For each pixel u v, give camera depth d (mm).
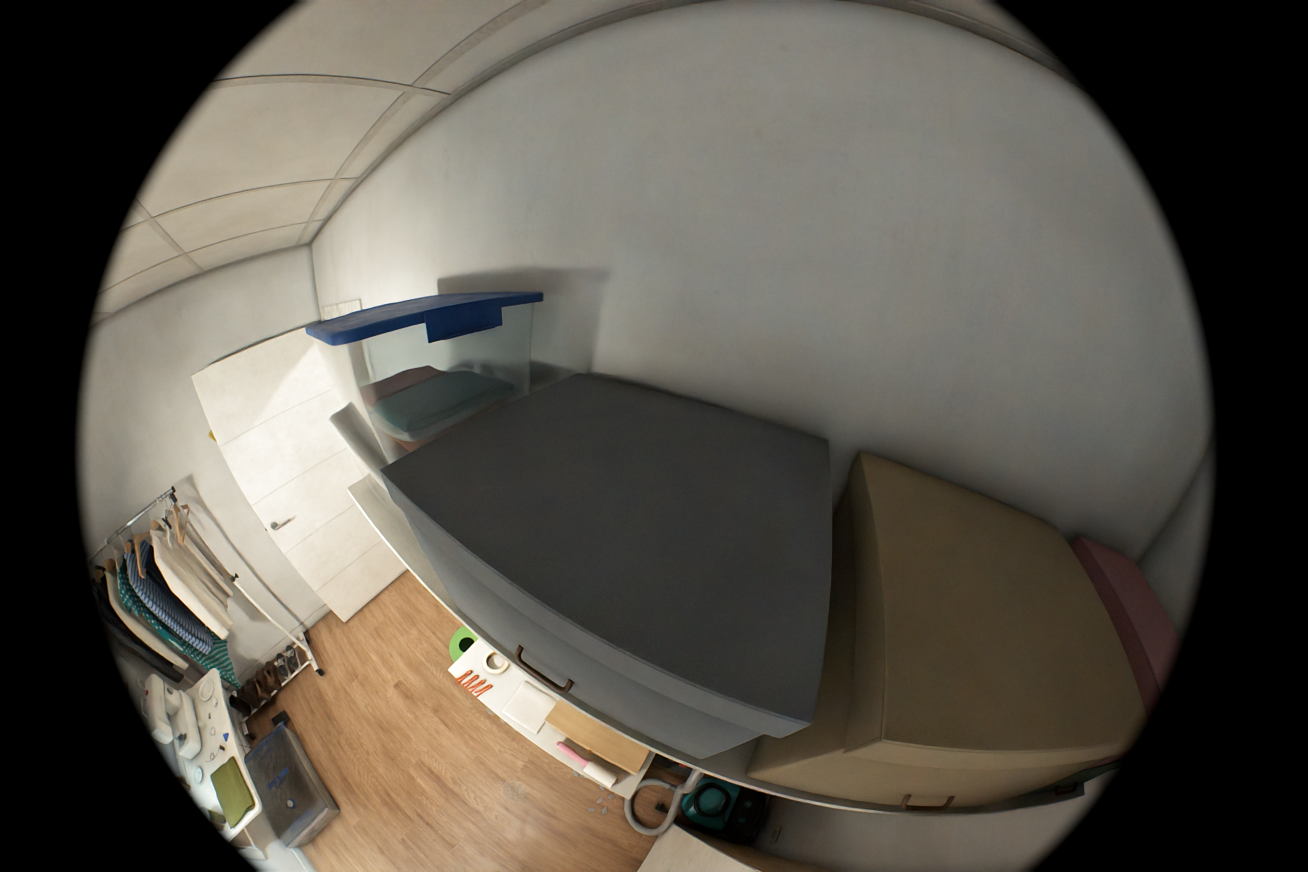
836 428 338
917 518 219
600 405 363
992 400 223
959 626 125
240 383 758
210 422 623
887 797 129
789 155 221
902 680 106
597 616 146
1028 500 225
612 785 621
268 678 820
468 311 293
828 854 392
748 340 344
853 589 214
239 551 906
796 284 289
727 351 362
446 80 242
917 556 182
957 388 243
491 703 818
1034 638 97
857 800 154
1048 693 60
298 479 1194
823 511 226
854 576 224
